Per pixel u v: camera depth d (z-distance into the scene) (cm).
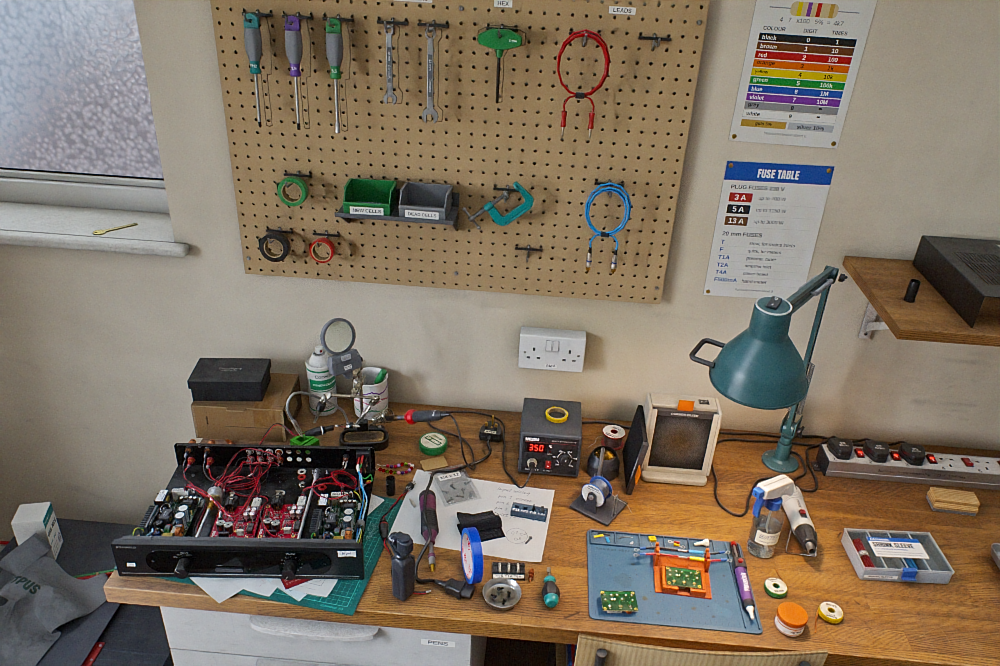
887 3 140.7
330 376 180.6
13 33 173.2
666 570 144.5
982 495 170.5
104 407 198.7
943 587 146.7
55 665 162.3
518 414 188.7
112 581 138.9
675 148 153.9
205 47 153.1
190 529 147.4
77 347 190.2
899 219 159.9
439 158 158.3
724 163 156.9
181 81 156.7
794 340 175.2
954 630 138.1
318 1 145.3
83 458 207.6
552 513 159.3
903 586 146.5
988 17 140.6
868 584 146.5
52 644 166.6
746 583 141.9
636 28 143.6
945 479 171.8
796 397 118.3
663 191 158.3
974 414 181.2
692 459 168.1
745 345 118.3
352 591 139.1
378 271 171.7
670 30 143.4
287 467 164.1
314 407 183.8
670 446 166.8
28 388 197.5
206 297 180.8
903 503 167.0
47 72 176.9
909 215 159.4
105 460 207.4
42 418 201.9
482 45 147.0
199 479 159.7
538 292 171.4
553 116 152.5
